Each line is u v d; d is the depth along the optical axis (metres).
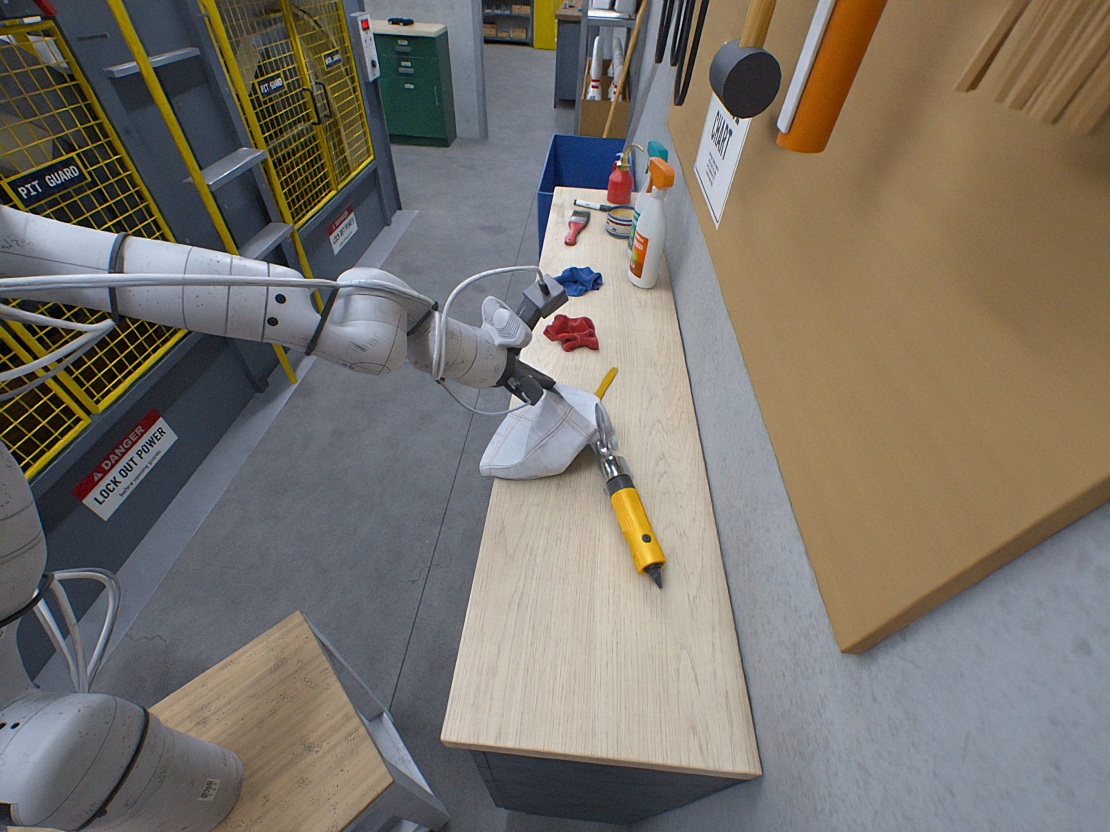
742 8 0.745
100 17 1.308
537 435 0.718
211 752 0.563
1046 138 0.231
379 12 4.188
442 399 2.133
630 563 0.638
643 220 1.055
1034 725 0.229
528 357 0.939
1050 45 0.170
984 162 0.266
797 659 0.446
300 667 0.708
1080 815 0.206
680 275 1.095
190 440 1.761
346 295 0.442
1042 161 0.232
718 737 0.502
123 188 1.673
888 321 0.335
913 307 0.311
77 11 1.249
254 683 0.691
